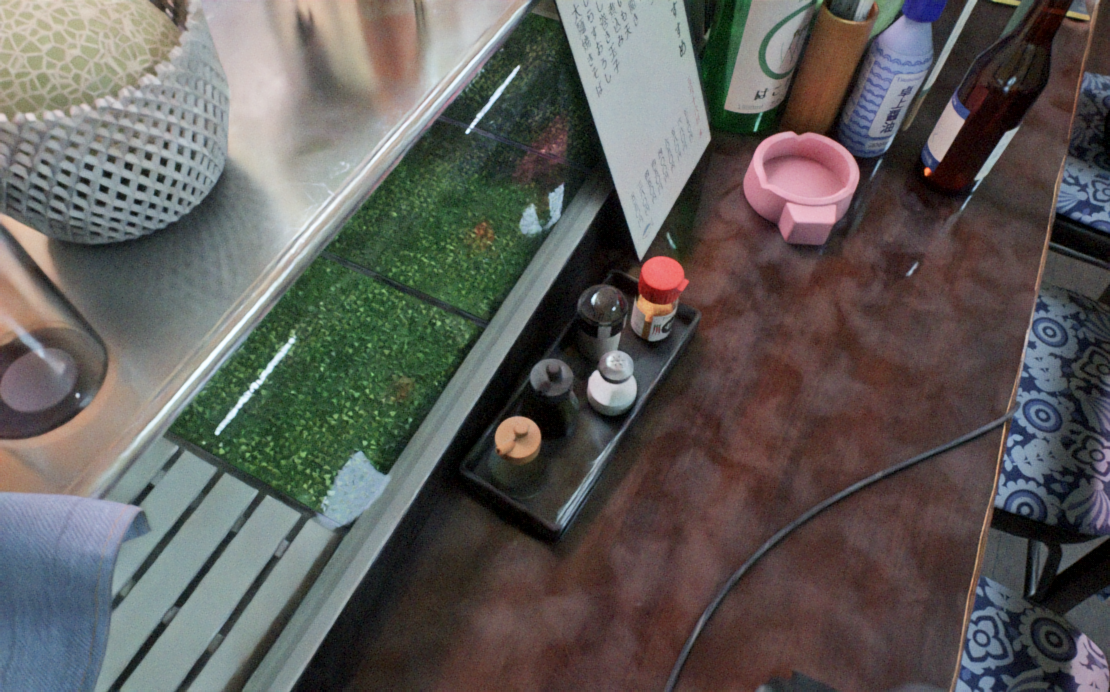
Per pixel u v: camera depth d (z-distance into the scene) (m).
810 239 0.836
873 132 0.881
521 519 0.667
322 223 0.497
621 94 0.740
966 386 0.745
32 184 0.404
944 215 0.866
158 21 0.437
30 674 0.370
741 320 0.789
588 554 0.657
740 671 0.605
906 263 0.828
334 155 0.530
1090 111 1.381
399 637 0.622
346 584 0.577
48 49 0.390
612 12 0.702
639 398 0.734
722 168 0.909
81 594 0.363
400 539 0.626
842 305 0.799
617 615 0.630
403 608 0.634
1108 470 0.999
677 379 0.752
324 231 0.496
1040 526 0.998
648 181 0.816
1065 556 1.603
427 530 0.670
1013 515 1.003
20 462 0.405
